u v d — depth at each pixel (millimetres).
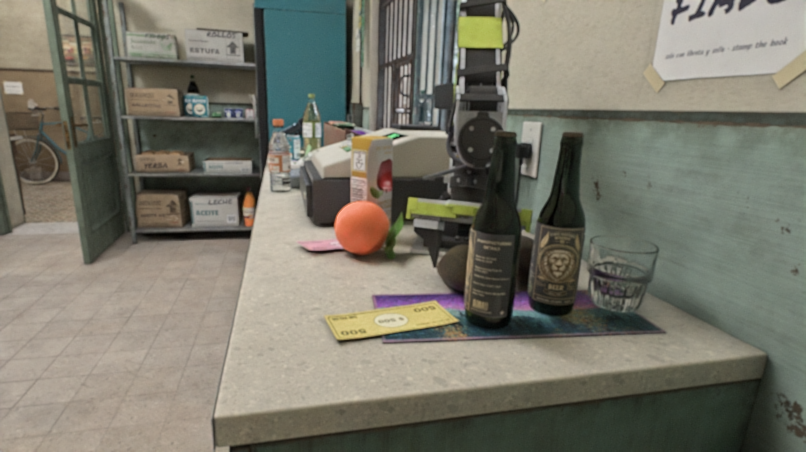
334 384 441
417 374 462
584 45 825
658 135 669
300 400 415
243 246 3971
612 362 496
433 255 702
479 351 510
